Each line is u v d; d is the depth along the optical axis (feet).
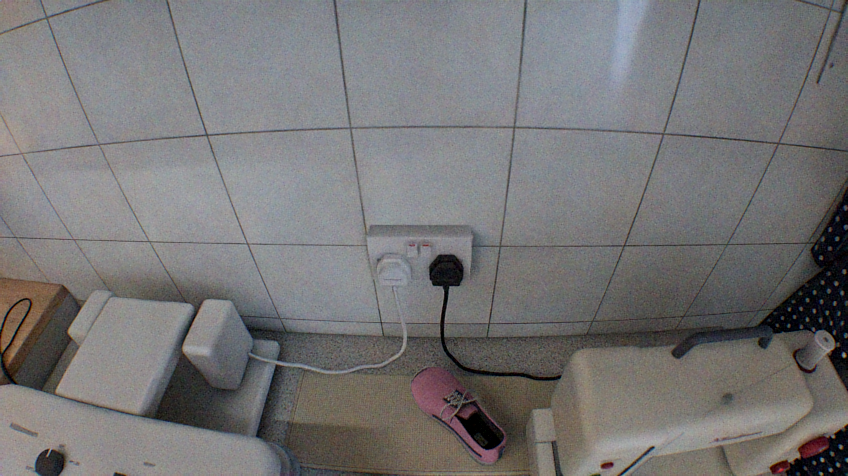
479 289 2.253
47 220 2.034
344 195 1.858
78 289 2.484
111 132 1.640
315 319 2.496
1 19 1.228
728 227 1.906
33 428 1.360
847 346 1.553
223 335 1.967
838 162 1.588
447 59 1.438
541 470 1.669
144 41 1.369
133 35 1.349
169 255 2.176
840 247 1.701
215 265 2.210
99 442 1.368
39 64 1.390
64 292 2.452
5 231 2.124
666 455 1.654
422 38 1.389
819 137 1.512
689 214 1.860
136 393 1.592
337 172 1.777
